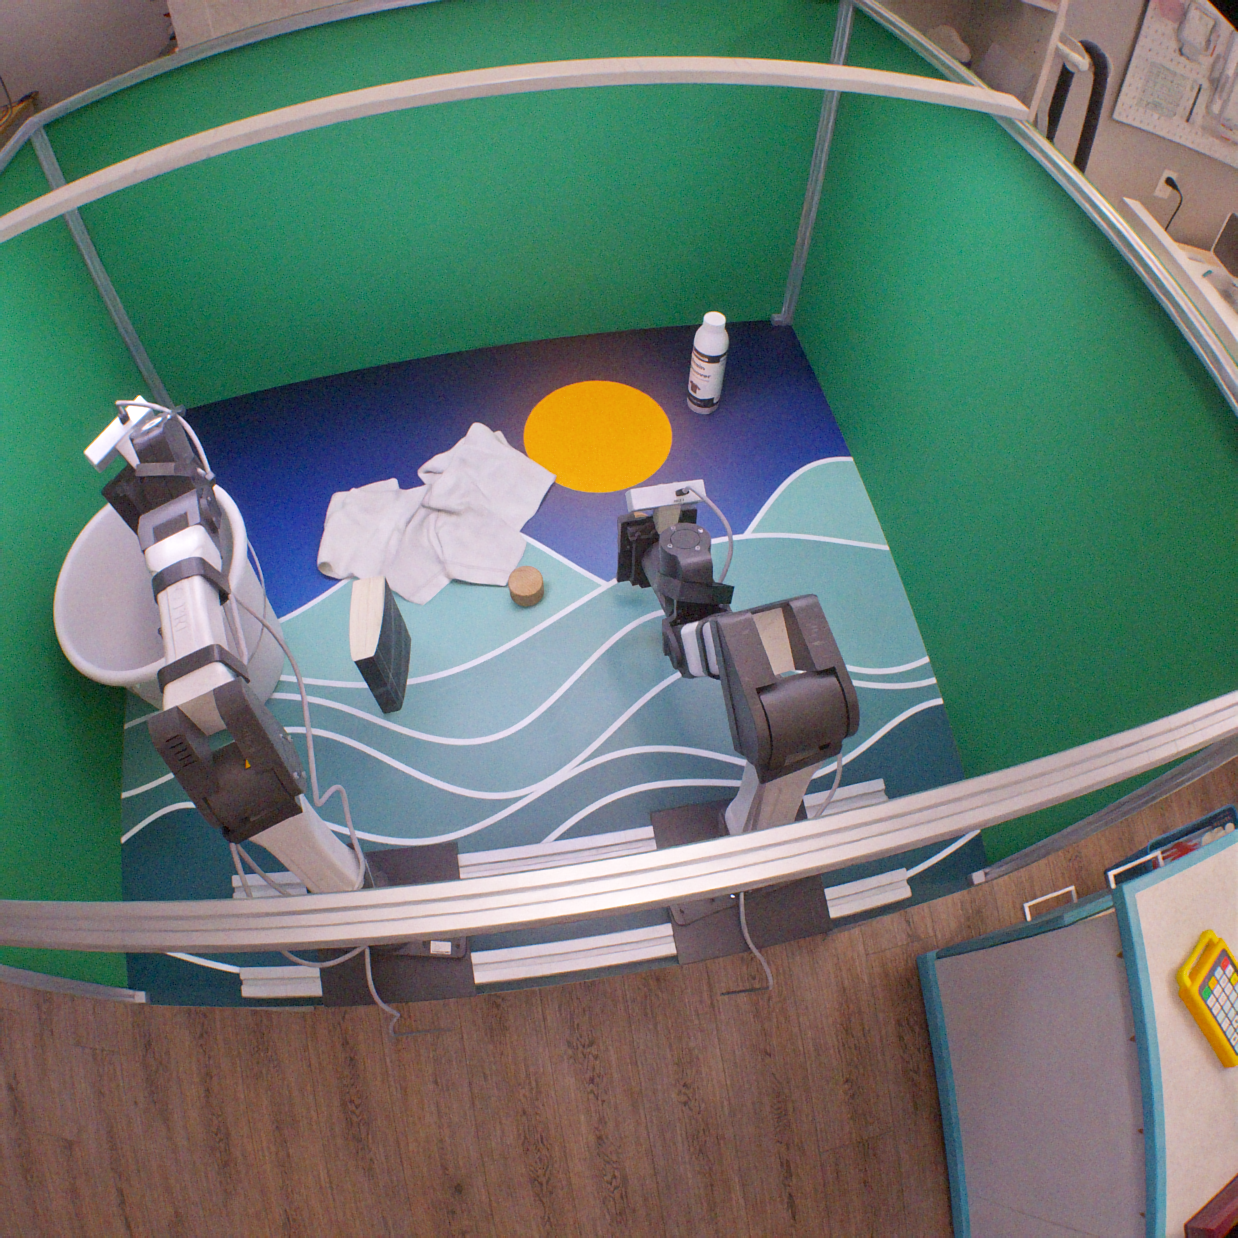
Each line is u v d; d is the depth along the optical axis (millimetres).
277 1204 1307
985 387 842
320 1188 1339
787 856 286
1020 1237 948
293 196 1021
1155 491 578
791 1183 1362
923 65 734
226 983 903
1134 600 635
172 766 551
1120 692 672
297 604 1163
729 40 895
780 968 1599
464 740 1069
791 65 571
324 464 1285
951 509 988
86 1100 1368
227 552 1050
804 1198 1342
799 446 1300
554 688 1104
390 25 798
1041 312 692
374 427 1320
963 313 848
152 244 1012
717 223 1222
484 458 1238
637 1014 1559
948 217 814
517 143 1027
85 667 809
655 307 1384
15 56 2058
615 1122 1445
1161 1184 596
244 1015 1524
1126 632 654
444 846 957
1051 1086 961
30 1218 1151
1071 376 670
